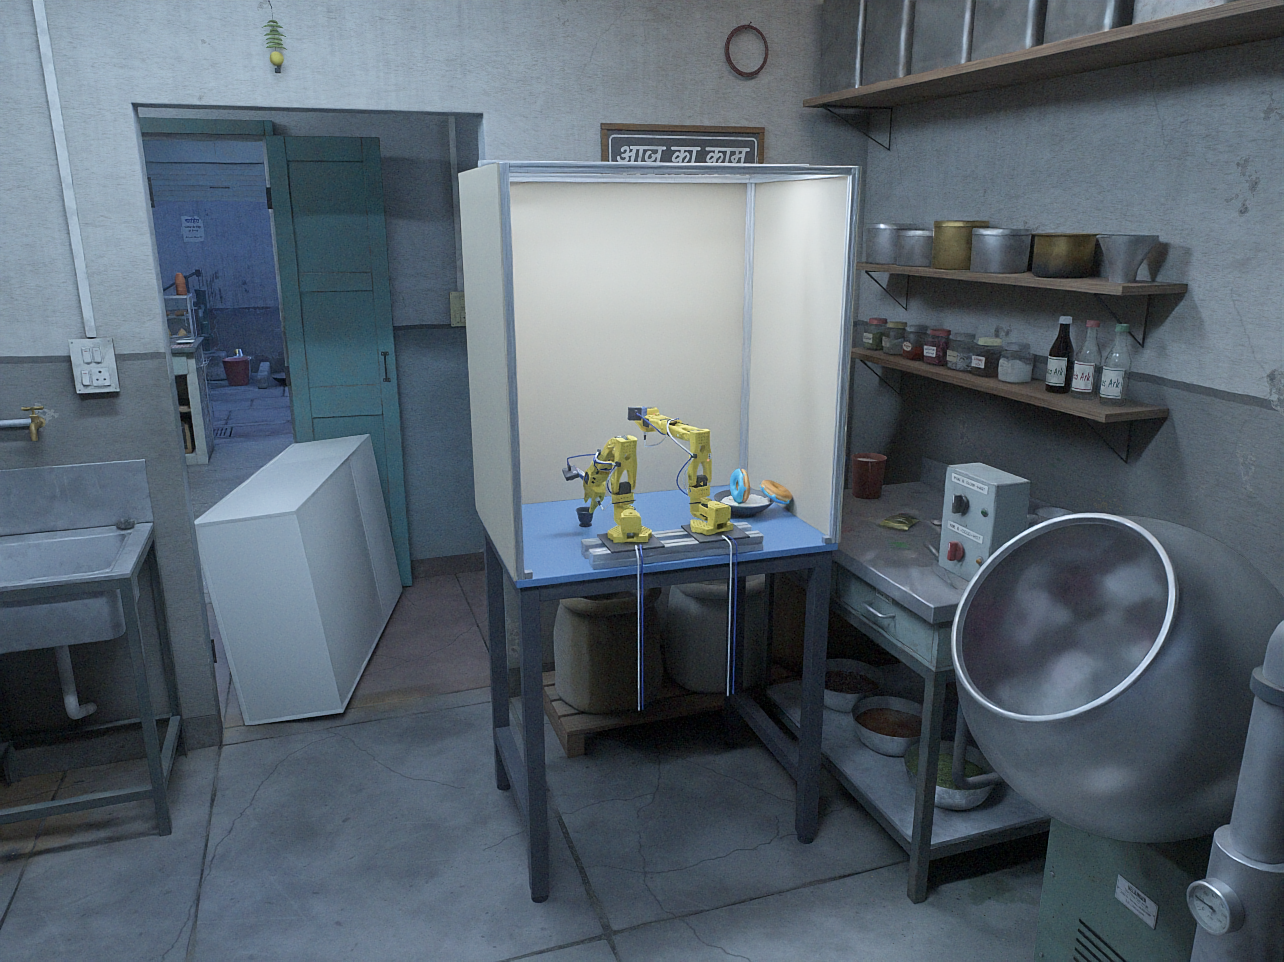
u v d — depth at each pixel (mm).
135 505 2955
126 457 2925
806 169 2196
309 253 4115
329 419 4319
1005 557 1850
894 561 2534
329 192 4068
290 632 3291
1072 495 2668
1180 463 2322
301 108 2842
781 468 2769
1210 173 2175
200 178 7094
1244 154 2093
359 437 4219
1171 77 2248
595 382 2796
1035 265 2480
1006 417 2894
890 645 2486
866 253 3213
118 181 2731
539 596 2276
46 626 2553
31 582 2492
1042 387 2615
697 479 2449
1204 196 2195
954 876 2597
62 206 2703
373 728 3356
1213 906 1298
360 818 2857
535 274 2661
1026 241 2634
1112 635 2005
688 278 2800
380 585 4109
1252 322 2111
